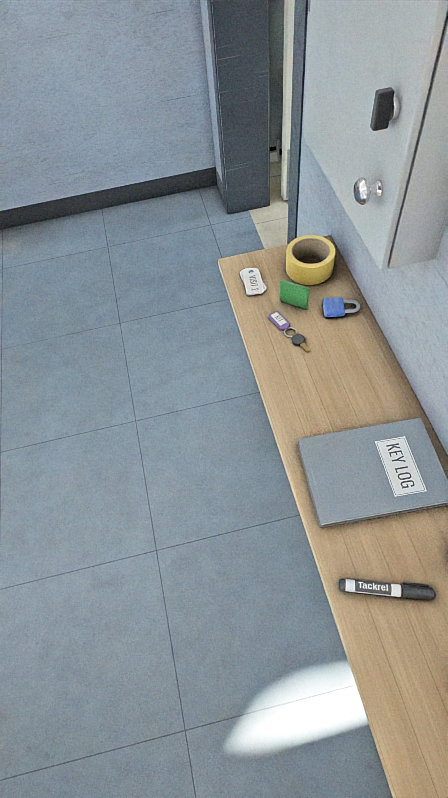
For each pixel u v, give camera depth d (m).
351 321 1.040
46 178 2.489
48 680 1.507
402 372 0.965
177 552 1.682
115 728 1.430
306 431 0.913
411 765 0.647
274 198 2.620
